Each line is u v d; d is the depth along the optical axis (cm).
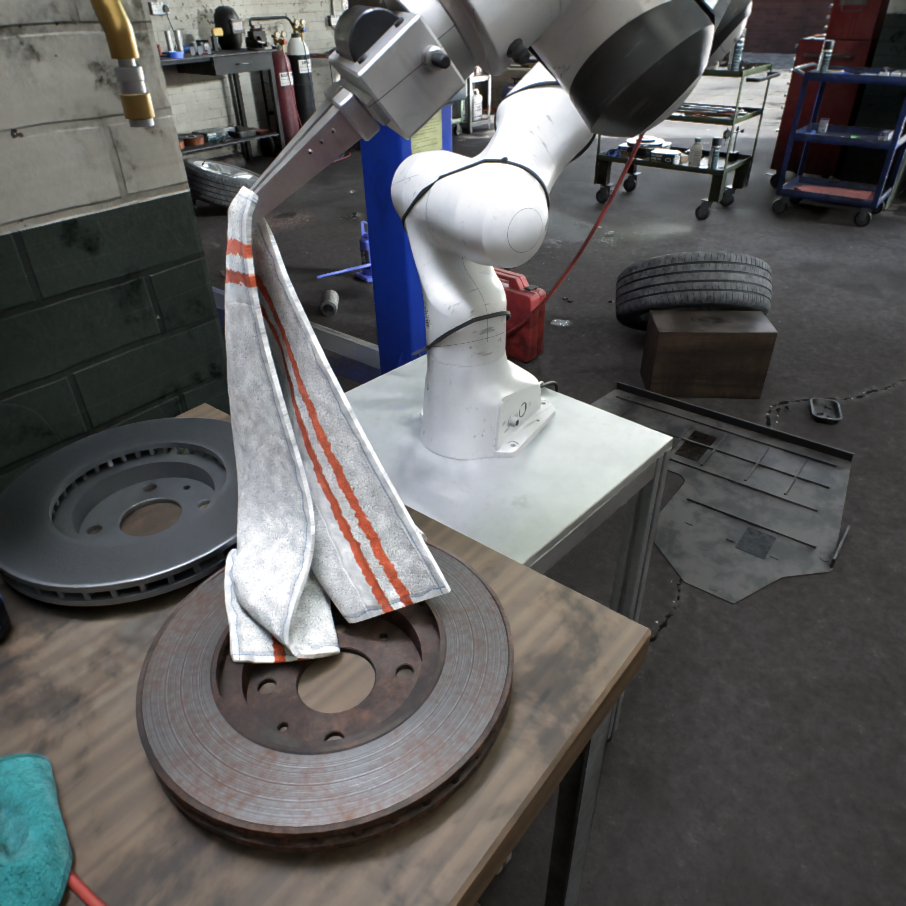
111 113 66.5
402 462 97.6
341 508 49.2
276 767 40.8
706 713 147.7
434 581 48.7
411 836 41.2
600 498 90.1
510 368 97.8
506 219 74.3
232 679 47.7
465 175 77.7
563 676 50.5
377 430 104.8
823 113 474.0
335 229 449.9
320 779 40.1
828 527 196.4
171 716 43.7
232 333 46.3
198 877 39.5
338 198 516.4
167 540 57.7
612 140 688.0
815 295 341.7
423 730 42.6
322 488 49.4
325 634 51.1
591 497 90.2
